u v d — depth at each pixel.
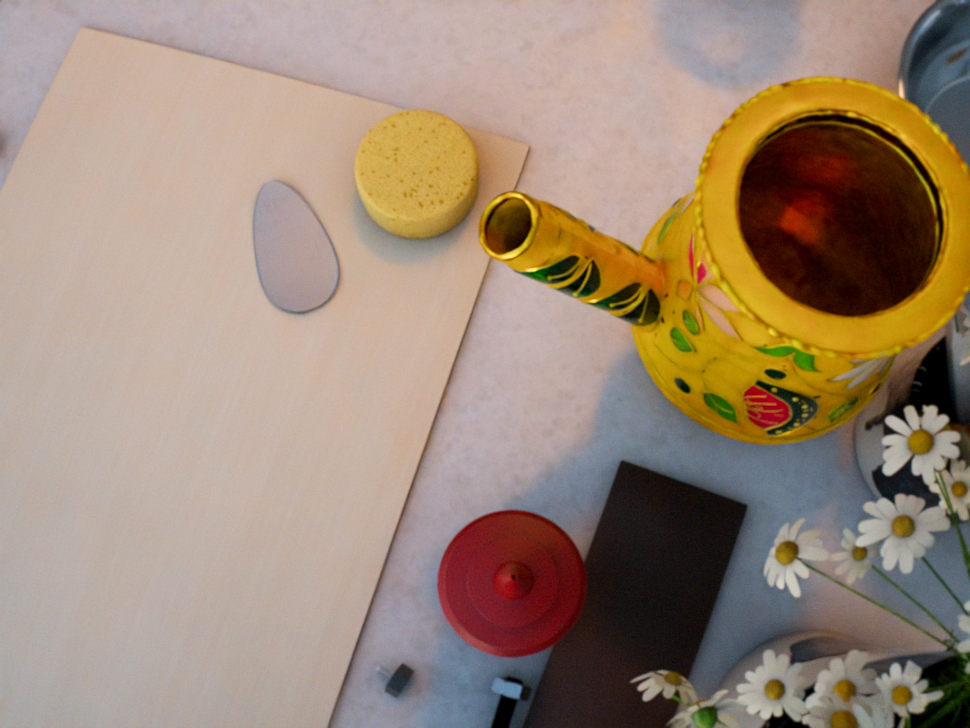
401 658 0.534
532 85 0.605
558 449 0.556
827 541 0.542
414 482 0.554
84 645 0.534
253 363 0.566
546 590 0.366
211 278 0.578
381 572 0.542
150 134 0.599
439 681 0.531
